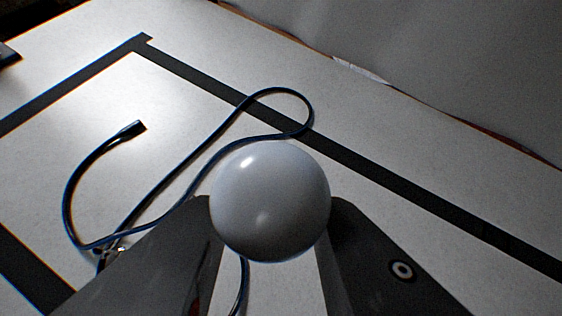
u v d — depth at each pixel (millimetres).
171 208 322
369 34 451
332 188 372
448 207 374
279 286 299
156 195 341
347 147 412
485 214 374
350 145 414
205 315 76
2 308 261
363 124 440
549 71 344
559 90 356
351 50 496
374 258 73
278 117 429
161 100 424
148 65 463
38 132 371
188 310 59
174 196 342
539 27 310
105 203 329
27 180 333
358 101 467
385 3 397
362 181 382
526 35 323
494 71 377
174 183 352
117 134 371
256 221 70
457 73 407
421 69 439
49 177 338
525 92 381
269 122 422
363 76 504
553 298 321
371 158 405
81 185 337
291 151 77
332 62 517
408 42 421
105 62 456
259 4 526
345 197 366
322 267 89
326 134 421
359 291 62
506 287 323
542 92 369
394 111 463
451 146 434
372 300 60
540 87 365
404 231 349
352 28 458
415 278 67
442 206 374
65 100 405
